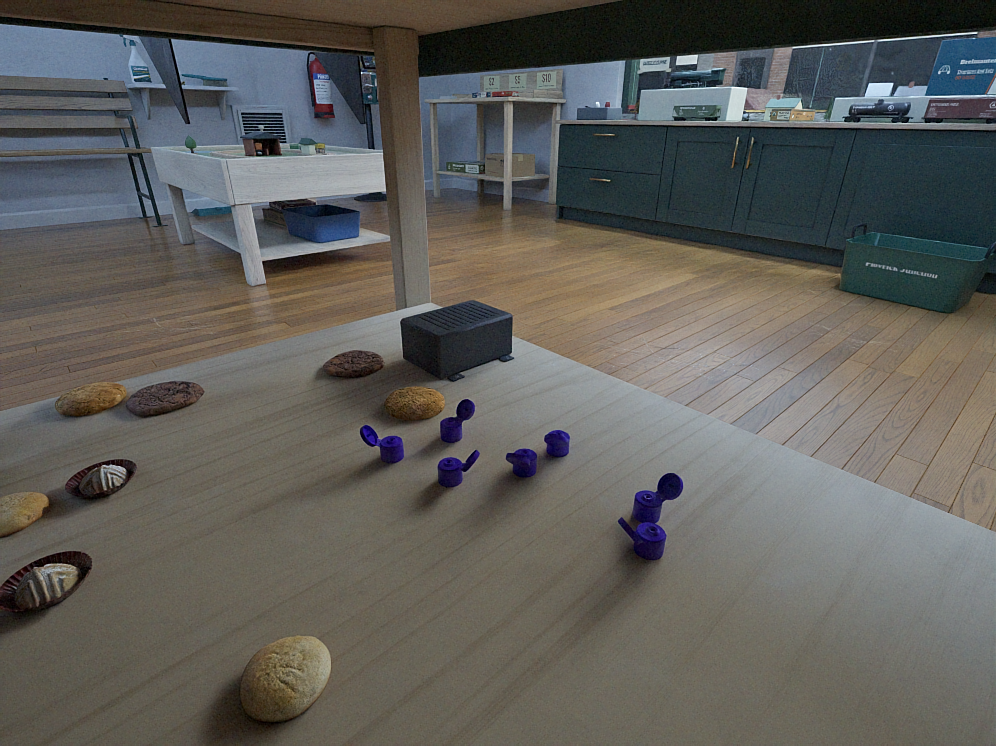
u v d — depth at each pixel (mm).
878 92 2285
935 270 1870
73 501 562
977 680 389
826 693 379
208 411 735
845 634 423
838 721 362
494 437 681
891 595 458
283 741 347
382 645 411
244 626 426
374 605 445
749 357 1529
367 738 349
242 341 1609
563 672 392
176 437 675
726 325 1766
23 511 526
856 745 348
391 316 1093
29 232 3076
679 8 674
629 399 776
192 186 2271
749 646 413
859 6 543
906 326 1771
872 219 2289
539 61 857
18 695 374
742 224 2707
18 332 1661
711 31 654
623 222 3299
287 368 863
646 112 3055
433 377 837
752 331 1718
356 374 831
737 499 573
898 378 1411
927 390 1349
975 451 1100
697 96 2818
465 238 3016
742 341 1639
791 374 1428
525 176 4090
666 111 2966
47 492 575
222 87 3468
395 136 1014
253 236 2068
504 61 911
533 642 415
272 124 3929
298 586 462
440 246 2823
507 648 410
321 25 906
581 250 2762
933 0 502
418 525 533
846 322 1802
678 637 420
